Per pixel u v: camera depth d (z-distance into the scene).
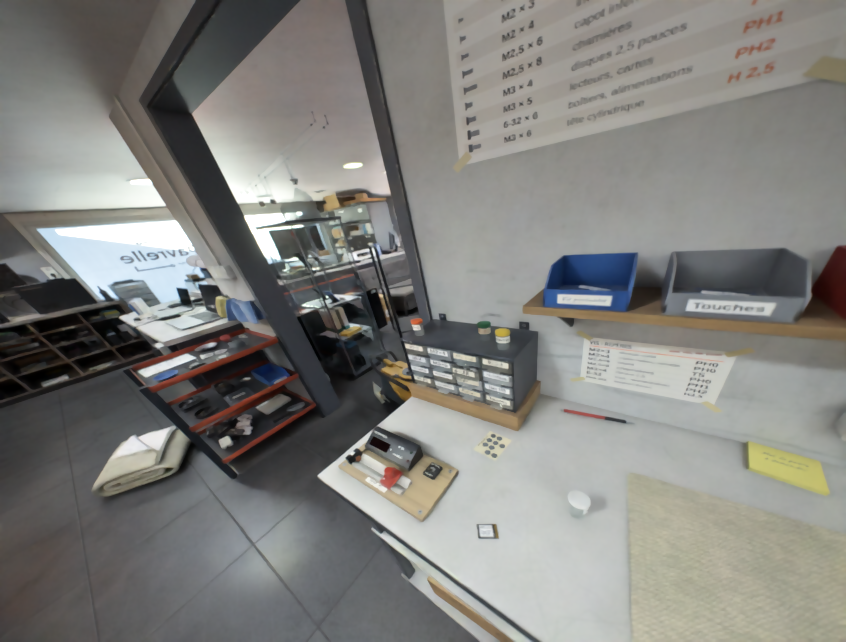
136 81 0.955
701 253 0.393
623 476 0.476
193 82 0.880
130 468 1.463
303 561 1.060
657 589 0.334
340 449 1.581
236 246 1.283
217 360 1.353
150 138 1.122
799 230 0.341
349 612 0.902
